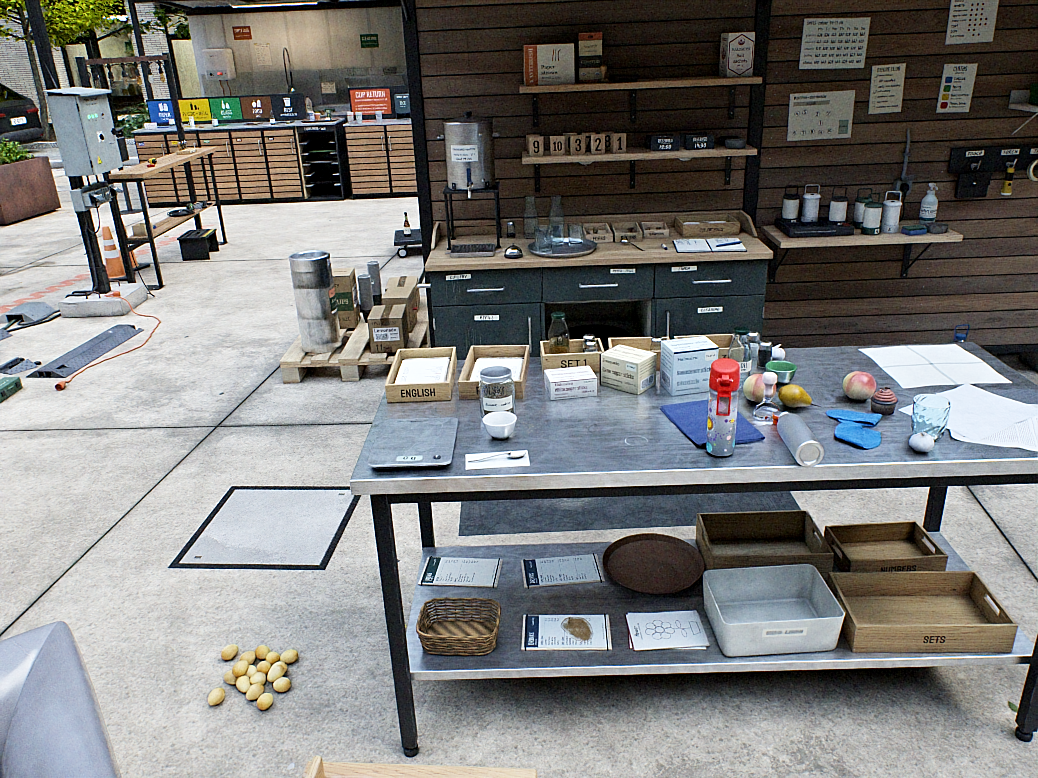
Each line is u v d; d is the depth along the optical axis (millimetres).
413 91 3885
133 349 5464
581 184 4062
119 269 7176
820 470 1866
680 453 1941
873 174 4036
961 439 1946
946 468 1862
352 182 10327
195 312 6198
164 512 3522
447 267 3593
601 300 3689
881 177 4042
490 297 3668
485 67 3854
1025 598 2779
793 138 3967
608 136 3872
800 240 3814
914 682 2447
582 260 3577
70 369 5122
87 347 5410
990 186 4054
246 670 2535
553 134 3969
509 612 2418
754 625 2157
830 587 2374
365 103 10445
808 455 1847
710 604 2295
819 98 3895
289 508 3507
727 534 2695
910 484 1925
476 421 2148
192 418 4412
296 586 3003
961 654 2184
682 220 4027
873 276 4236
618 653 2240
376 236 8386
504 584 2542
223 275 7181
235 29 11873
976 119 3932
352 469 3812
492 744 2295
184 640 2752
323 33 11891
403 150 10159
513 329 3727
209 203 7996
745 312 3689
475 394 2273
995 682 2434
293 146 10090
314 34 11897
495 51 3842
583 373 2279
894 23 3770
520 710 2407
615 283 3624
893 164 4017
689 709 2385
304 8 11736
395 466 1903
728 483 1926
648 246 3741
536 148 3802
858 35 3787
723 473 1871
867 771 2163
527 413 2181
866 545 2643
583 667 2196
